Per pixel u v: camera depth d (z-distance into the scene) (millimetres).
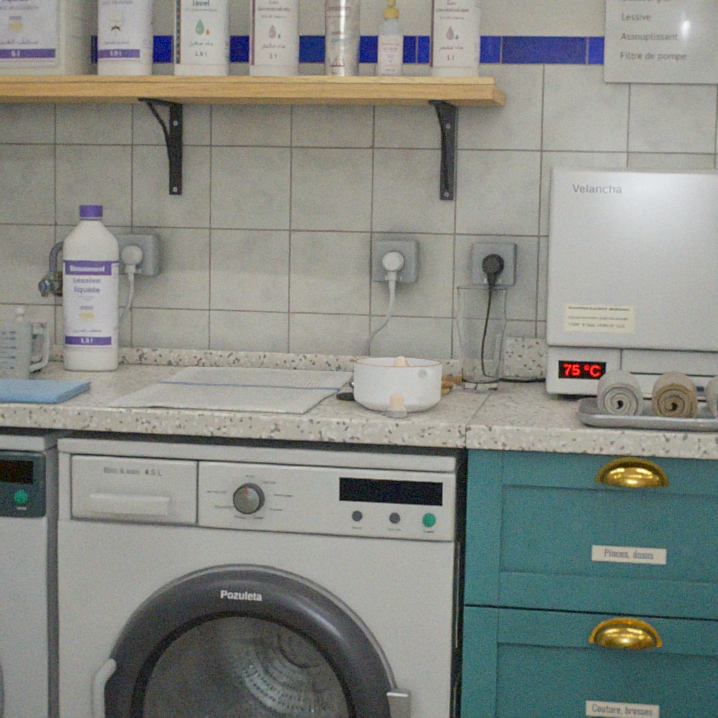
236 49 2854
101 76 2677
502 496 2273
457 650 2389
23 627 2409
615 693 2275
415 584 2293
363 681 2273
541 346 2799
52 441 2405
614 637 2234
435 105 2632
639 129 2744
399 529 2283
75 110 2920
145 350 2894
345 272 2864
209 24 2724
